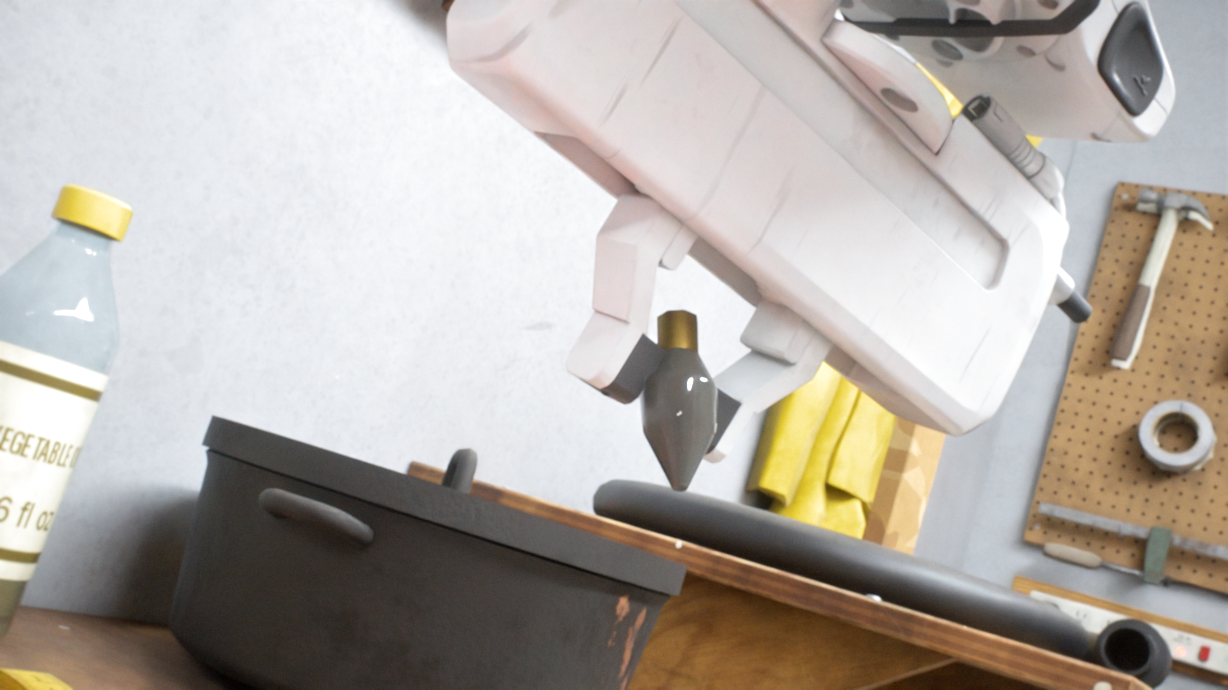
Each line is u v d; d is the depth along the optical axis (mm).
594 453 1185
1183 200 2409
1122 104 378
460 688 586
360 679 579
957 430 393
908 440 958
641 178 320
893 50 335
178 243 733
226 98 742
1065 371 2487
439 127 908
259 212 781
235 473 623
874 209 357
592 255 1115
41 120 646
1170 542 2271
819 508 1503
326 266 839
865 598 784
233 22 736
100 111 673
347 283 859
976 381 390
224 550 615
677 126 319
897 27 382
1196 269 2412
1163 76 384
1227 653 2198
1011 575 2425
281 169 789
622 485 986
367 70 836
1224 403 2327
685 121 320
